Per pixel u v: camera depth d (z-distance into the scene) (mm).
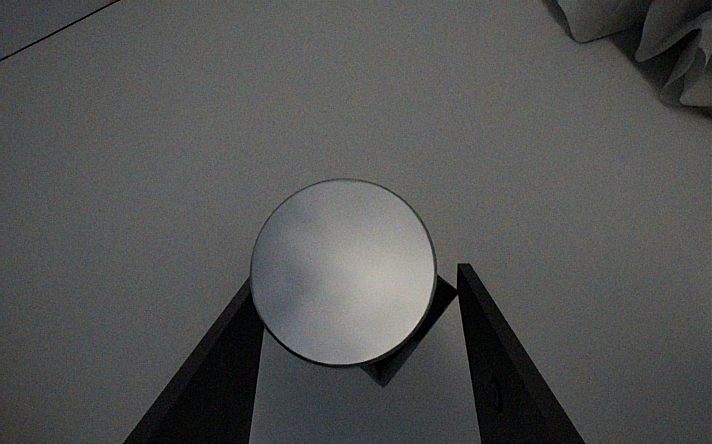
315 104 289
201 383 82
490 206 254
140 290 259
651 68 272
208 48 315
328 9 315
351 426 223
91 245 273
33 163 297
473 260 245
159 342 248
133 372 244
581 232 244
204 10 327
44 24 326
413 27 302
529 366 76
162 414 68
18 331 259
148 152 291
